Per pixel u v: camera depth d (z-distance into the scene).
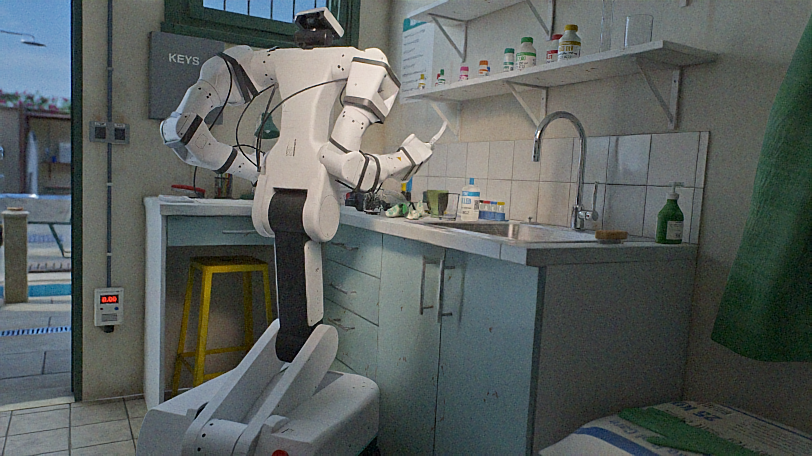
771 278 1.276
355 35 2.963
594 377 1.415
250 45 2.699
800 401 1.348
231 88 1.706
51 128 11.265
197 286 2.728
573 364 1.374
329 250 2.332
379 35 3.048
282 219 1.705
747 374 1.453
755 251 1.306
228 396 1.610
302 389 1.684
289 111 1.728
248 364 1.702
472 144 2.428
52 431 2.248
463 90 2.222
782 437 1.190
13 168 11.035
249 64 1.765
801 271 1.332
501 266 1.403
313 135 1.708
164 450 1.530
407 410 1.795
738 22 1.471
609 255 1.395
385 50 3.074
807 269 1.327
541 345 1.317
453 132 2.504
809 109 1.222
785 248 1.253
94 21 2.410
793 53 1.360
